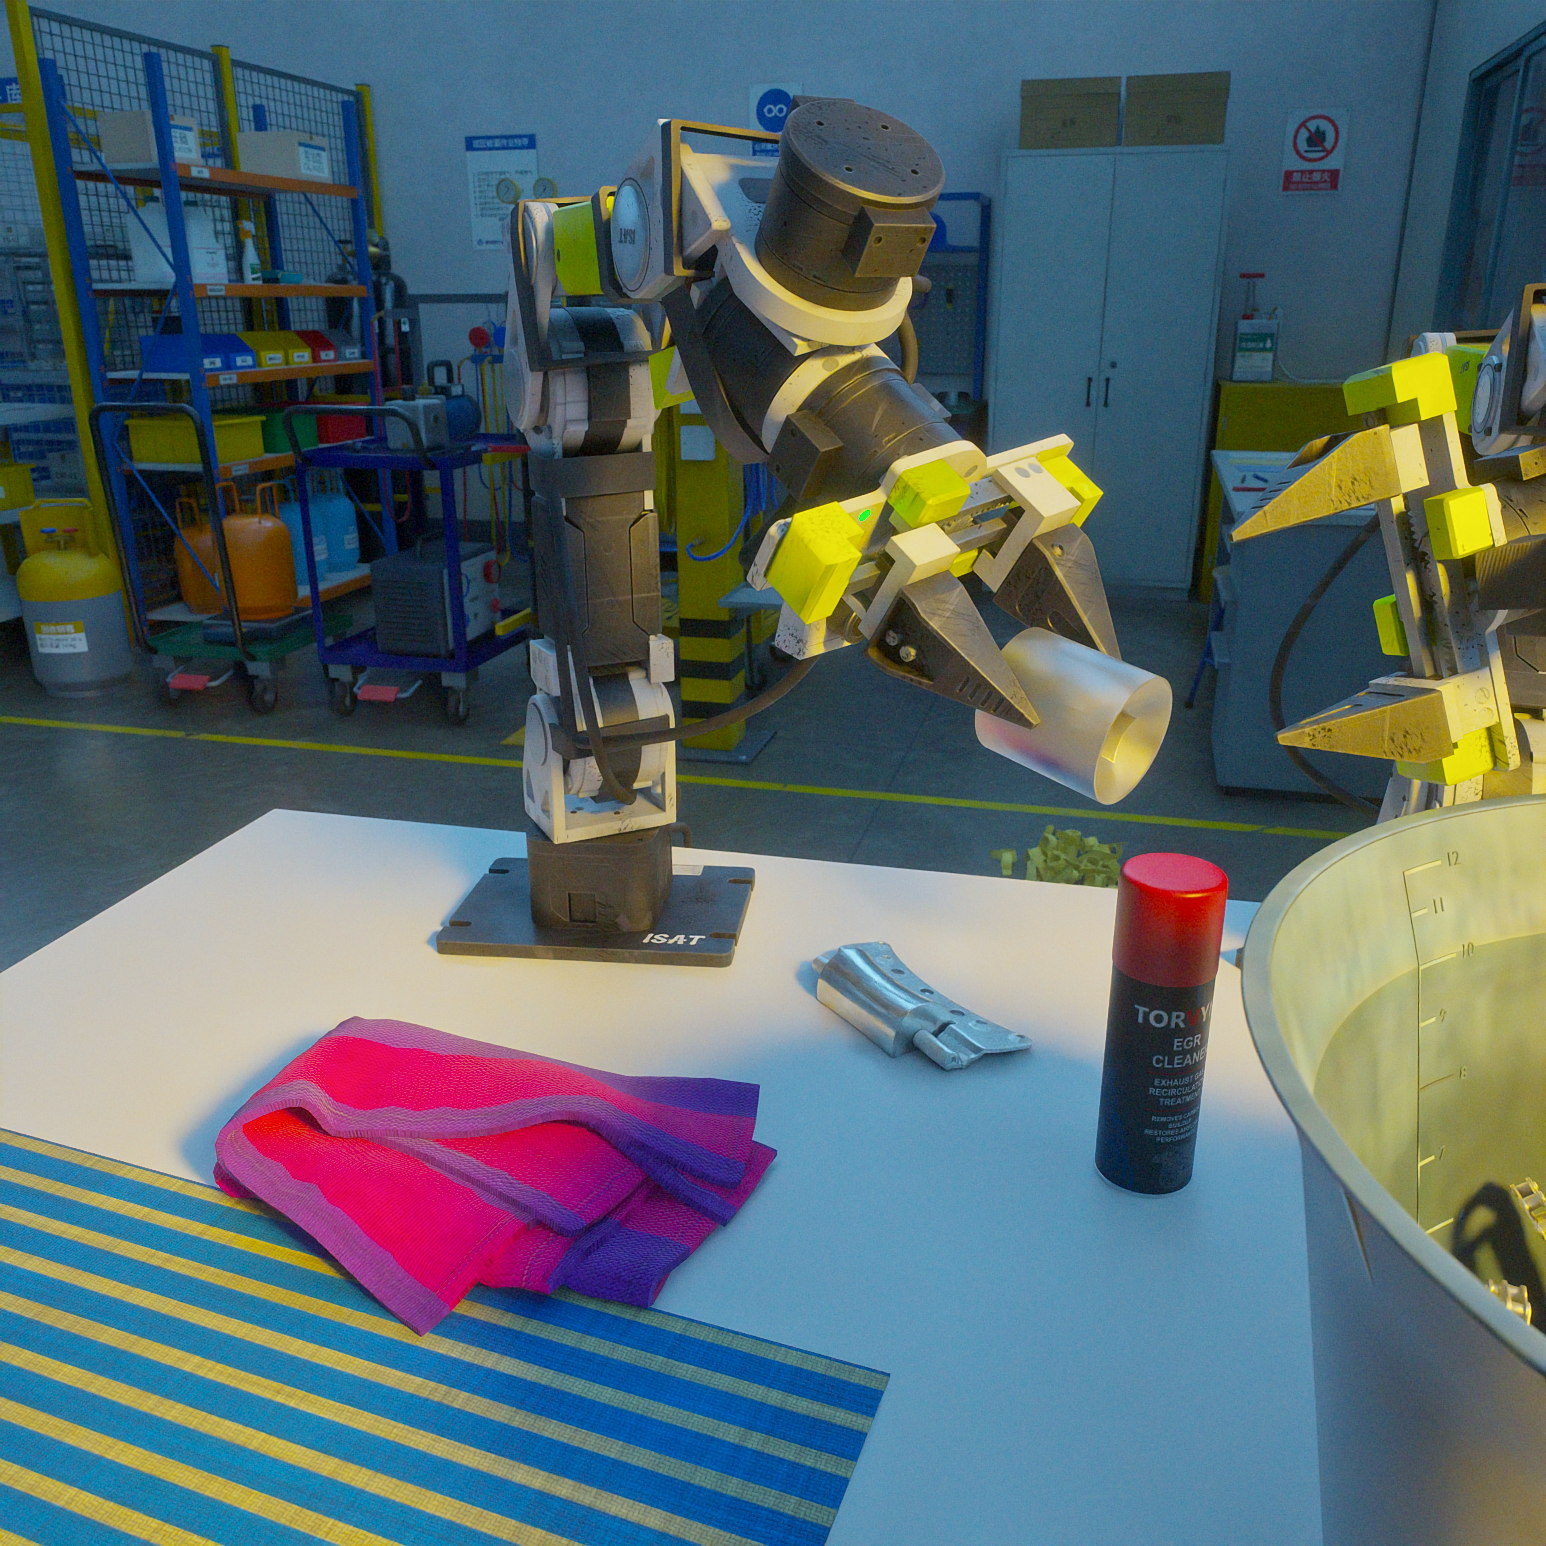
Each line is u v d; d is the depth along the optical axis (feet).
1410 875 1.178
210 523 16.489
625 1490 1.443
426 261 21.556
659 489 11.938
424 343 22.018
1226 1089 2.177
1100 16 18.047
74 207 14.980
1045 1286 1.745
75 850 10.494
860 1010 2.342
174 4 21.239
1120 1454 1.492
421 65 20.563
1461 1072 1.228
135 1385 1.586
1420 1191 1.223
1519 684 2.223
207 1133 2.073
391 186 21.301
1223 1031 2.349
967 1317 1.693
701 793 11.650
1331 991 1.077
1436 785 2.207
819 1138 2.054
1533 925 1.235
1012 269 18.069
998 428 18.790
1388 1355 0.772
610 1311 1.699
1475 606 1.672
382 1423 1.531
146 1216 1.878
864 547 1.586
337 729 13.425
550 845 2.616
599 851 2.609
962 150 19.016
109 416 15.743
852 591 1.492
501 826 10.938
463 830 3.252
